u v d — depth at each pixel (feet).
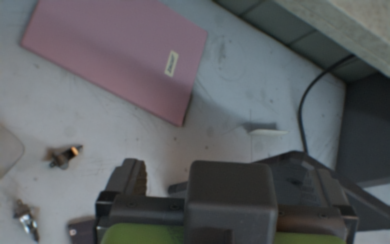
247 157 2.447
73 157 1.940
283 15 2.483
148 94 2.161
